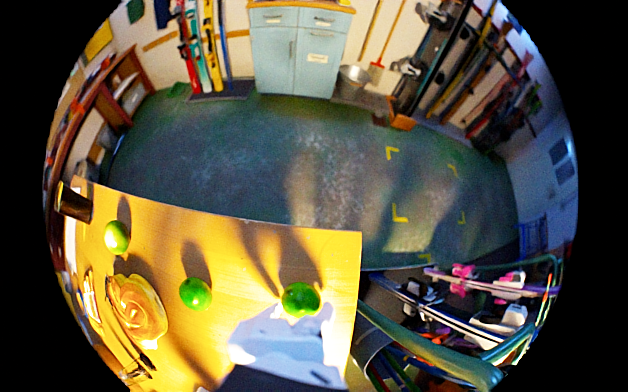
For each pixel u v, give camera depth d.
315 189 1.040
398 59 1.041
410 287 0.450
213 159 1.035
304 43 0.774
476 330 0.133
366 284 0.744
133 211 0.175
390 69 1.168
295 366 0.057
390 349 0.239
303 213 0.982
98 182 0.722
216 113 1.176
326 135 1.190
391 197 1.081
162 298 0.142
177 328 0.130
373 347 0.278
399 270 0.779
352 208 1.025
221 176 1.001
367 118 1.309
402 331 0.153
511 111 0.726
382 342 0.278
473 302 0.823
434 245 0.994
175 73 1.142
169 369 0.083
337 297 0.180
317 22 0.623
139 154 0.973
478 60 0.628
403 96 1.205
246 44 1.023
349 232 0.209
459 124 1.517
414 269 0.786
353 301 0.179
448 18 0.341
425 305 0.331
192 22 0.575
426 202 1.104
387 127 1.306
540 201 0.734
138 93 0.987
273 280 0.180
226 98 1.210
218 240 0.187
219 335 0.141
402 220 1.033
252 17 0.563
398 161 1.193
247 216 0.939
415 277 0.461
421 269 0.790
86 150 0.543
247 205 0.960
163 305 0.138
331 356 0.147
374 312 0.245
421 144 1.304
